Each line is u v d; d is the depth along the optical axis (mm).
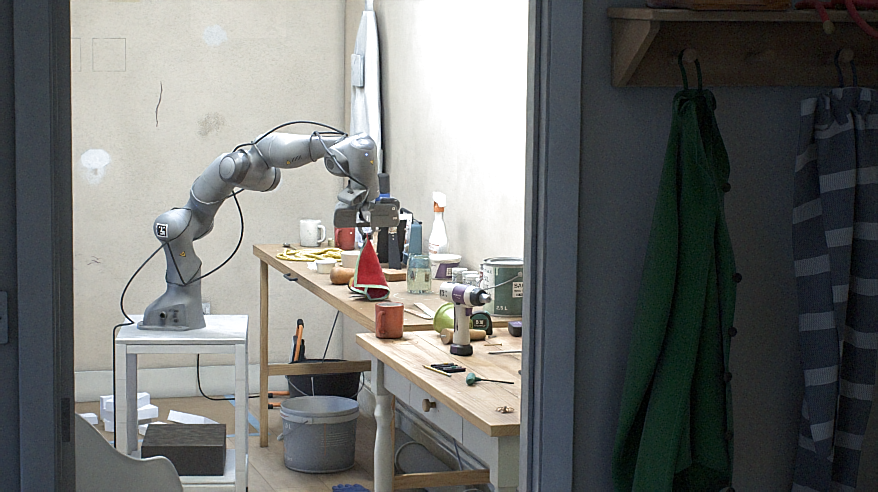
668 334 3457
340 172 6060
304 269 6845
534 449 3600
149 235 8275
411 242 7078
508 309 5939
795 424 3726
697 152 3395
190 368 8381
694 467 3552
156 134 8229
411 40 7464
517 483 4647
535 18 3505
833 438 3625
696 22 3541
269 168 6333
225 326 6579
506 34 6437
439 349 5481
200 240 8341
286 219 8437
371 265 6177
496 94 6548
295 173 8423
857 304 3622
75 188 8160
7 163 3240
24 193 3239
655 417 3474
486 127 6655
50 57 3237
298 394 7787
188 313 6495
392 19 7701
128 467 4406
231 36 8268
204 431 6664
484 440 4777
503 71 6475
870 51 3649
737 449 3697
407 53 7519
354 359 8389
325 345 8560
